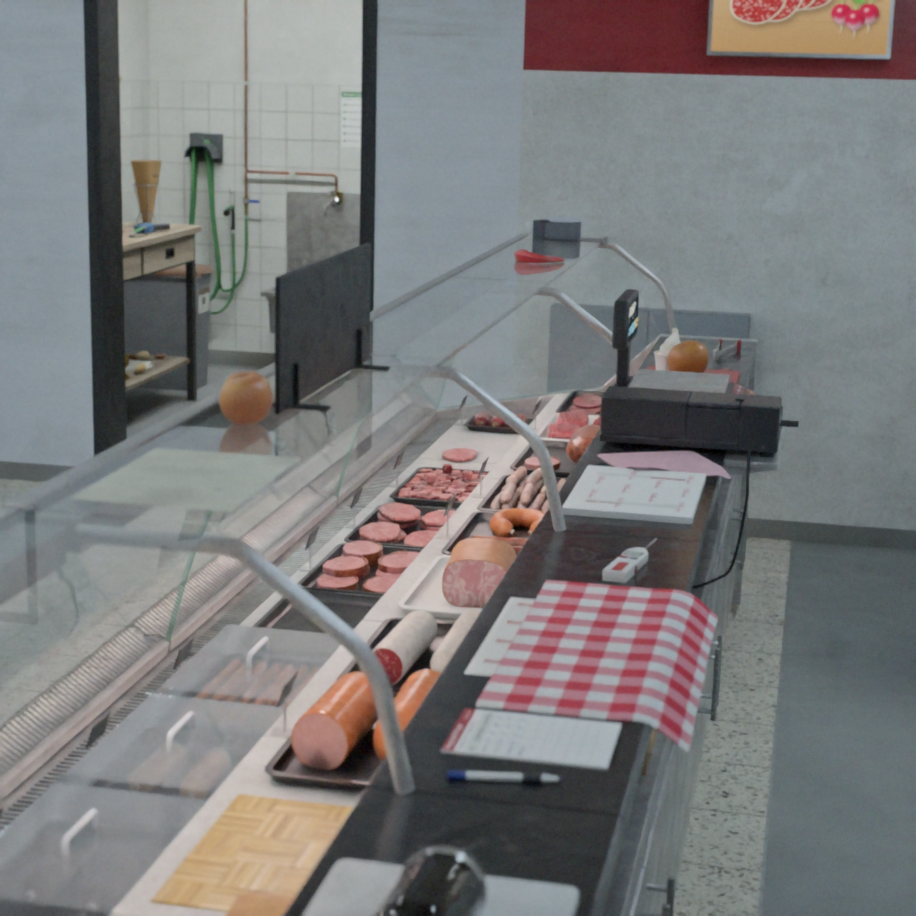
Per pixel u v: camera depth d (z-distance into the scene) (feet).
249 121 31.343
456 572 11.176
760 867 12.719
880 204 20.489
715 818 13.531
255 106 31.260
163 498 7.038
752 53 20.138
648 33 20.625
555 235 17.659
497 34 20.999
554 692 7.815
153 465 7.596
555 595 9.239
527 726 7.402
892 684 16.582
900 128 20.258
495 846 6.290
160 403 29.009
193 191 31.420
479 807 6.615
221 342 32.369
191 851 7.698
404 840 6.320
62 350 23.093
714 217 20.926
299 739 8.610
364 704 8.860
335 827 7.974
